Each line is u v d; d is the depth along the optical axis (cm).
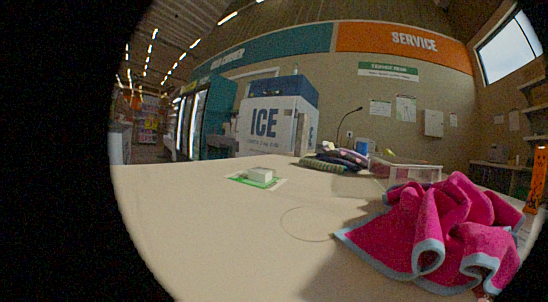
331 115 188.0
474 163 122.6
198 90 162.3
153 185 5.4
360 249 8.1
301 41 201.2
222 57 247.7
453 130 154.1
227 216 9.1
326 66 193.1
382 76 177.1
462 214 5.8
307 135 64.3
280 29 218.1
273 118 119.5
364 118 179.8
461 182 8.9
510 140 72.8
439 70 160.4
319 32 196.2
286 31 209.8
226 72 240.3
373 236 9.8
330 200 18.0
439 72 160.4
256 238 7.8
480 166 108.9
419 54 164.5
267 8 242.6
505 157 72.3
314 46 195.9
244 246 6.4
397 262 6.2
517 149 57.8
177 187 8.9
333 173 34.8
